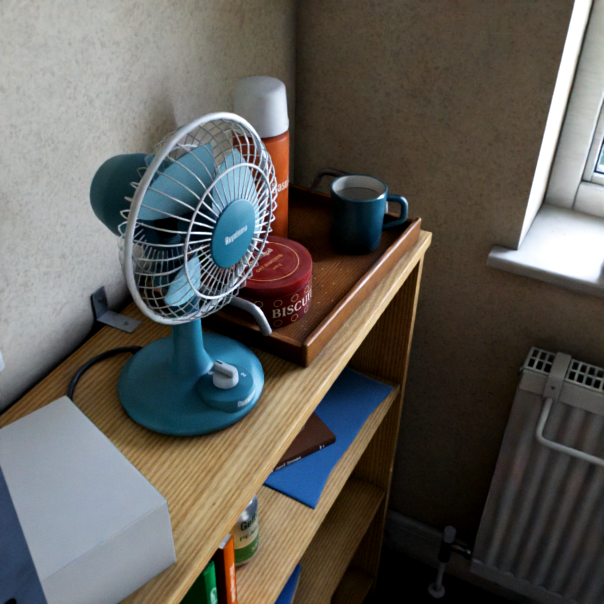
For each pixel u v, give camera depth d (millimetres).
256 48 1130
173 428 803
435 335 1442
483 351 1409
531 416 1315
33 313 858
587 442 1290
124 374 861
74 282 907
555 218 1344
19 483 648
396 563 1828
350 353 942
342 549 1402
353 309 980
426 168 1255
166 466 781
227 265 710
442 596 1760
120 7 836
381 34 1164
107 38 833
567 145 1308
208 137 1083
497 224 1251
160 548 664
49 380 879
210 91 1051
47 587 581
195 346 822
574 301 1263
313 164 1355
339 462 1188
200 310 713
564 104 1244
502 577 1589
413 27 1135
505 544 1531
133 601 661
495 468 1429
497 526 1511
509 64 1100
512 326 1349
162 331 953
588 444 1291
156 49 916
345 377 1340
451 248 1318
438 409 1545
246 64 1117
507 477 1424
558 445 1223
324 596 1326
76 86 811
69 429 698
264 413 843
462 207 1264
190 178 670
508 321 1347
